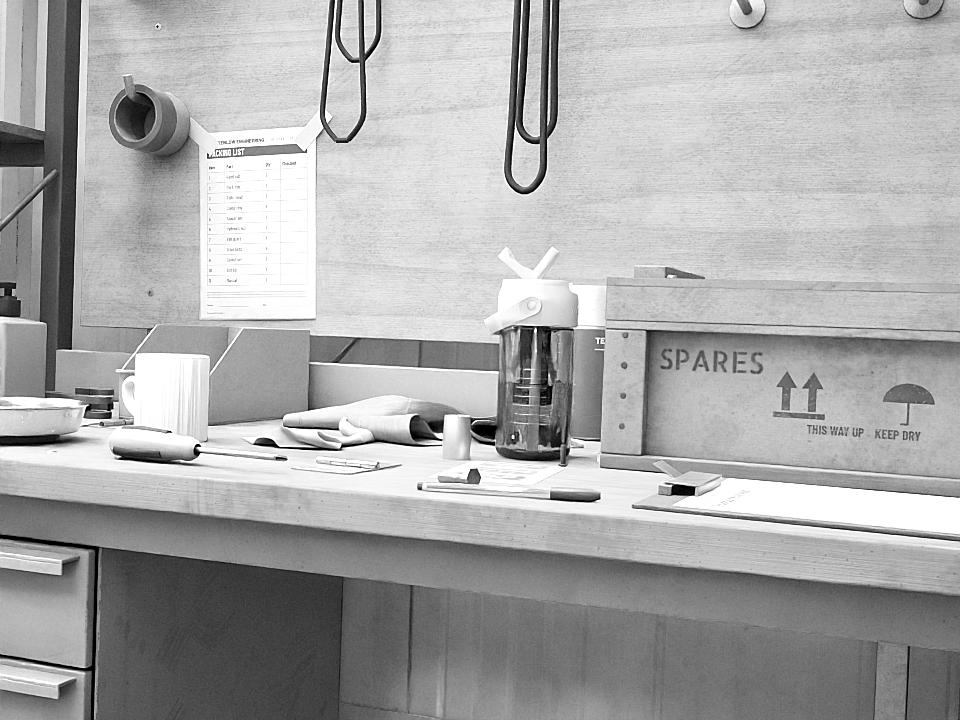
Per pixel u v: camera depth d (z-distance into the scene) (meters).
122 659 1.185
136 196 1.906
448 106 1.711
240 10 1.833
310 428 1.551
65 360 1.933
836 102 1.521
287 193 1.804
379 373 1.732
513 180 1.590
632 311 1.205
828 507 0.962
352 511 0.991
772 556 0.869
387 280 1.750
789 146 1.542
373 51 1.753
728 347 1.183
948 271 1.476
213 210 1.853
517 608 1.960
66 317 1.999
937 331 1.093
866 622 0.889
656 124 1.604
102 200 1.929
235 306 1.840
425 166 1.725
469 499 0.965
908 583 0.836
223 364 1.551
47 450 1.178
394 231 1.744
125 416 1.584
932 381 1.110
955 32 1.469
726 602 0.926
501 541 0.944
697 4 1.582
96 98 1.931
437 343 2.005
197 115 1.863
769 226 1.553
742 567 0.877
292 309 1.805
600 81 1.631
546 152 1.575
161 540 1.112
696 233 1.587
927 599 0.873
